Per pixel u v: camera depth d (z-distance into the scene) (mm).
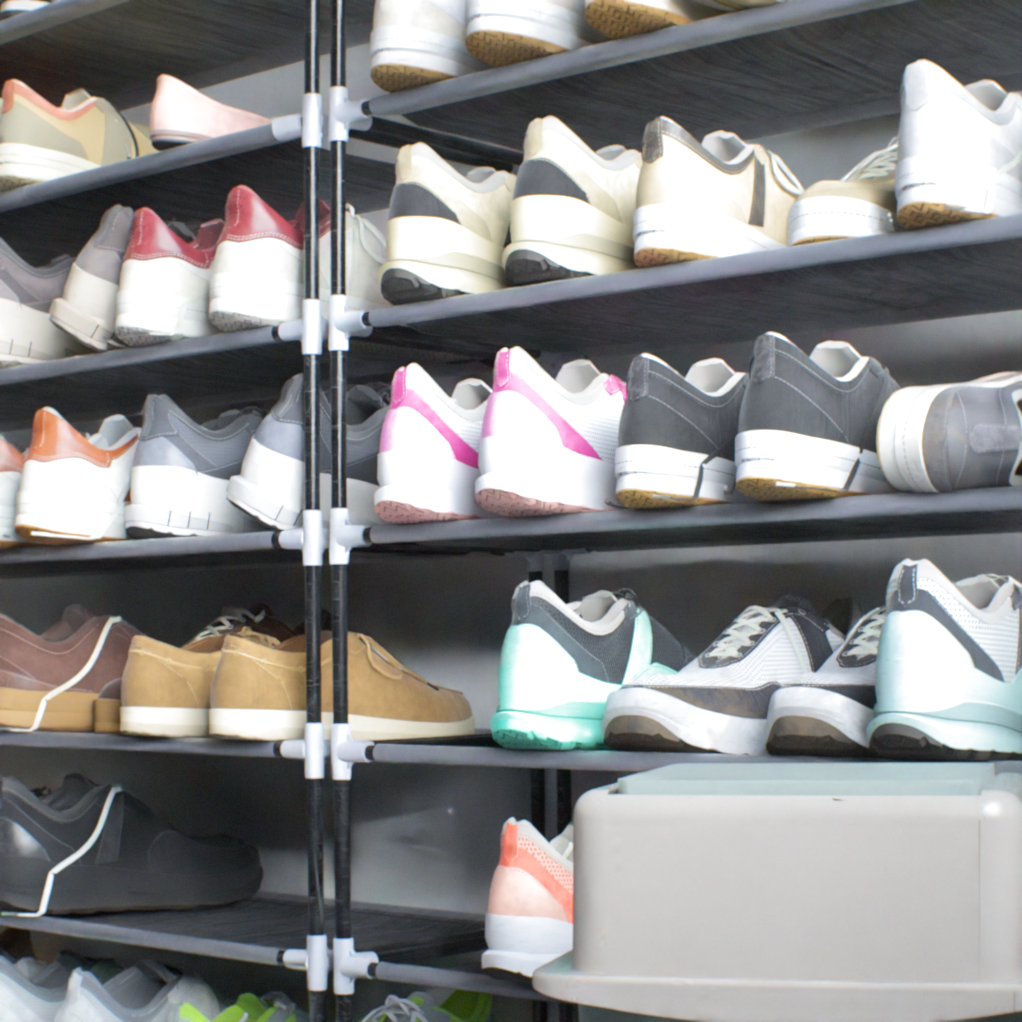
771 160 1555
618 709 1484
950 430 1303
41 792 2136
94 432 2423
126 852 2024
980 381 1427
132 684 1801
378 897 2113
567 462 1528
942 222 1342
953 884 1004
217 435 1865
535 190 1546
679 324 1686
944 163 1319
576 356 1882
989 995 989
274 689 1728
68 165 1986
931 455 1312
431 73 1622
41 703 1957
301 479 1738
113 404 2192
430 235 1617
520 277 1561
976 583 1368
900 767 1127
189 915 2037
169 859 2051
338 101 1699
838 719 1373
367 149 2151
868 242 1376
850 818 1019
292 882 2193
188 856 2062
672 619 1889
